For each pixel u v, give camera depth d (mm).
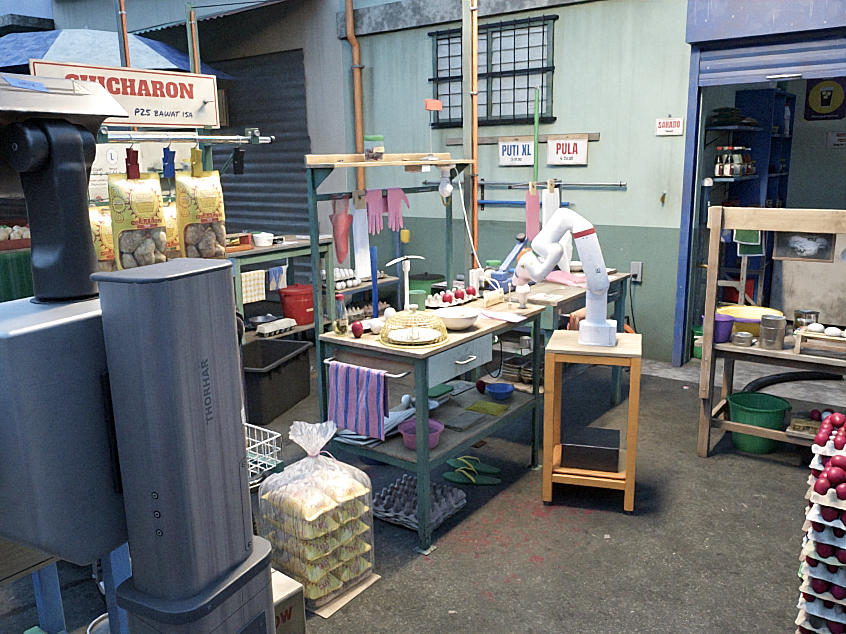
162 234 1638
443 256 5715
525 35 4933
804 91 5818
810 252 2876
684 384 4311
